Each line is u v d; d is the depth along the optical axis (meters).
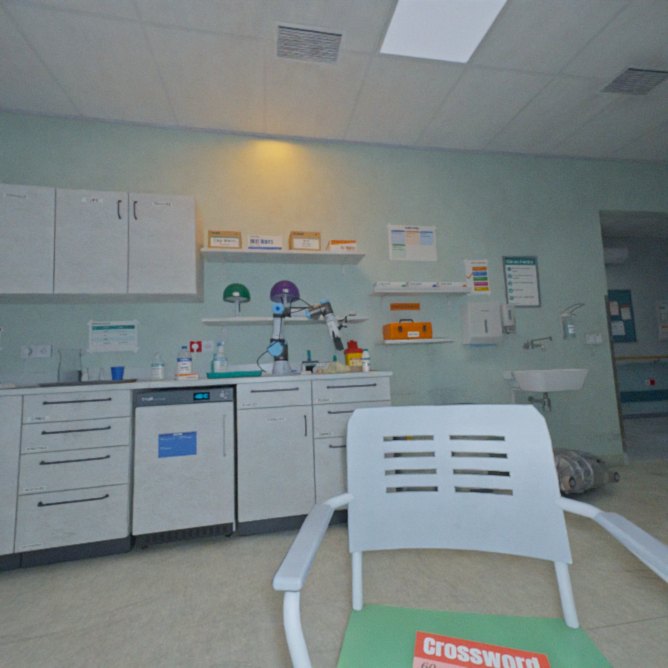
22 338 2.474
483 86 2.531
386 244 3.034
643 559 0.549
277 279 2.833
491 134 3.060
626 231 5.629
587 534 2.003
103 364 2.547
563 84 2.558
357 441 0.828
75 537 1.914
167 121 2.745
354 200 3.020
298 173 2.952
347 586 1.602
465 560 1.774
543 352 3.206
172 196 2.412
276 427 2.154
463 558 1.792
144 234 2.355
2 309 2.470
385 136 3.015
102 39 2.084
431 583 1.602
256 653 1.258
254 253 2.574
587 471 2.510
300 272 2.873
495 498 0.773
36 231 2.242
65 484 1.929
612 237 5.846
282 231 2.879
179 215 2.408
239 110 2.653
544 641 0.664
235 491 2.179
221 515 2.060
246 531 2.123
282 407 2.172
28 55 2.180
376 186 3.069
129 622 1.449
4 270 2.190
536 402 3.051
